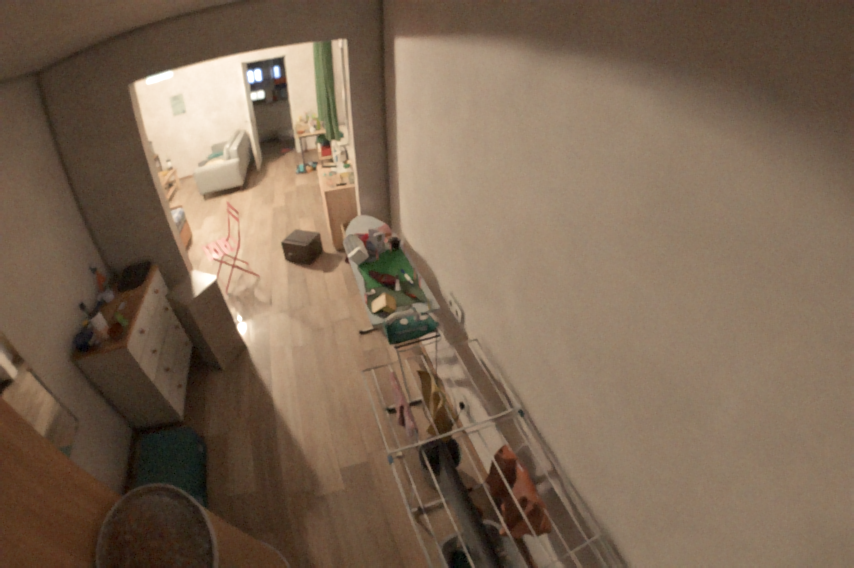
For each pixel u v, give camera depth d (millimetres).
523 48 829
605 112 653
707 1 342
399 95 1946
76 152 1519
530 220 1041
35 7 379
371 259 2180
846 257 268
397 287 1965
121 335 1629
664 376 657
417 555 1584
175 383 2134
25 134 1073
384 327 1687
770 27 268
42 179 1290
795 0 210
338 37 1886
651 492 714
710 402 542
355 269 2132
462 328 1829
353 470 1982
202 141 5974
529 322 1179
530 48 803
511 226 1154
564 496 1140
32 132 1137
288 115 7902
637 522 765
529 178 990
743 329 461
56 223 1453
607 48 581
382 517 1755
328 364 2644
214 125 5899
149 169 1865
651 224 624
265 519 1670
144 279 2049
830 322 303
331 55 3468
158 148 5608
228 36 1609
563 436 1095
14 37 450
